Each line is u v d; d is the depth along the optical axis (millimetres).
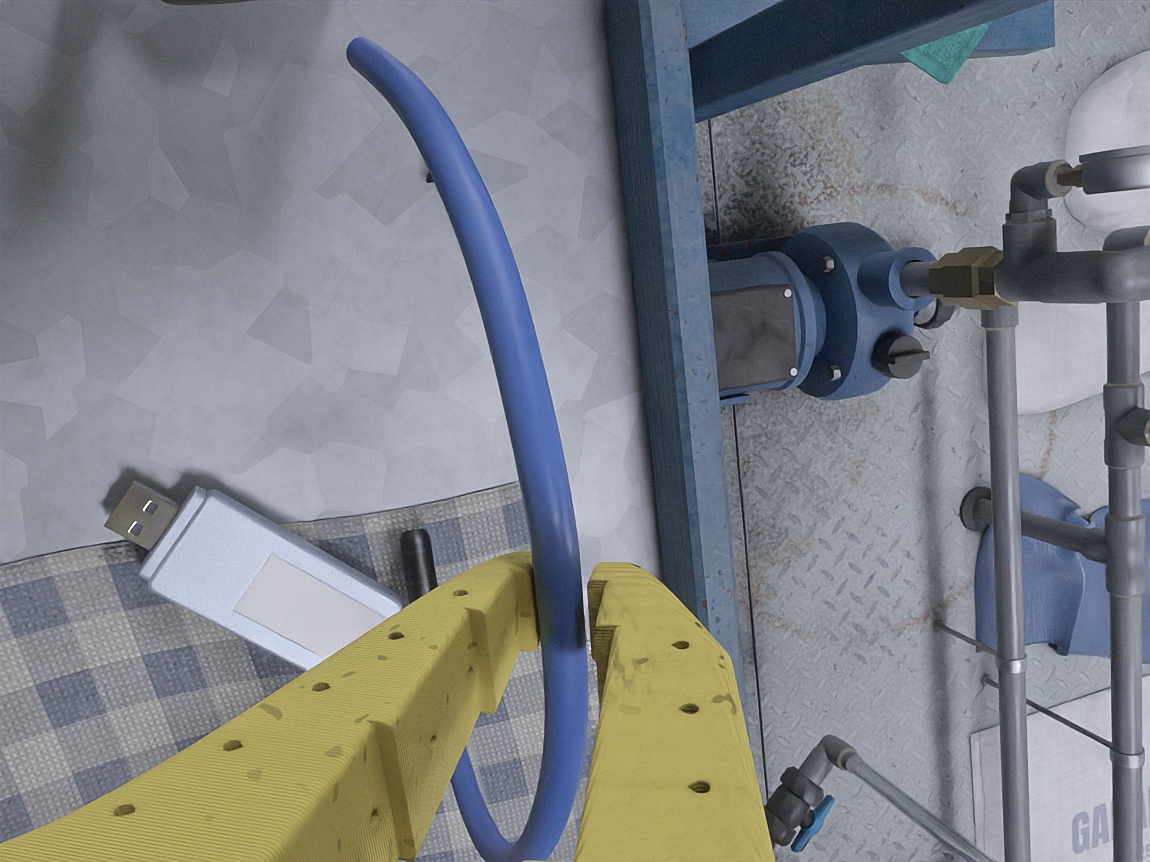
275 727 87
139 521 227
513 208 254
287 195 235
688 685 90
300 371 242
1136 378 1062
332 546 250
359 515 252
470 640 106
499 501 263
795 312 966
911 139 1216
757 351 908
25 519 226
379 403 250
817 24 503
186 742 245
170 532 227
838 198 1194
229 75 227
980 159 1254
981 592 1355
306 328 241
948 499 1315
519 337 109
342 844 83
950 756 1381
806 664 1277
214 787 80
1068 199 1302
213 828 75
